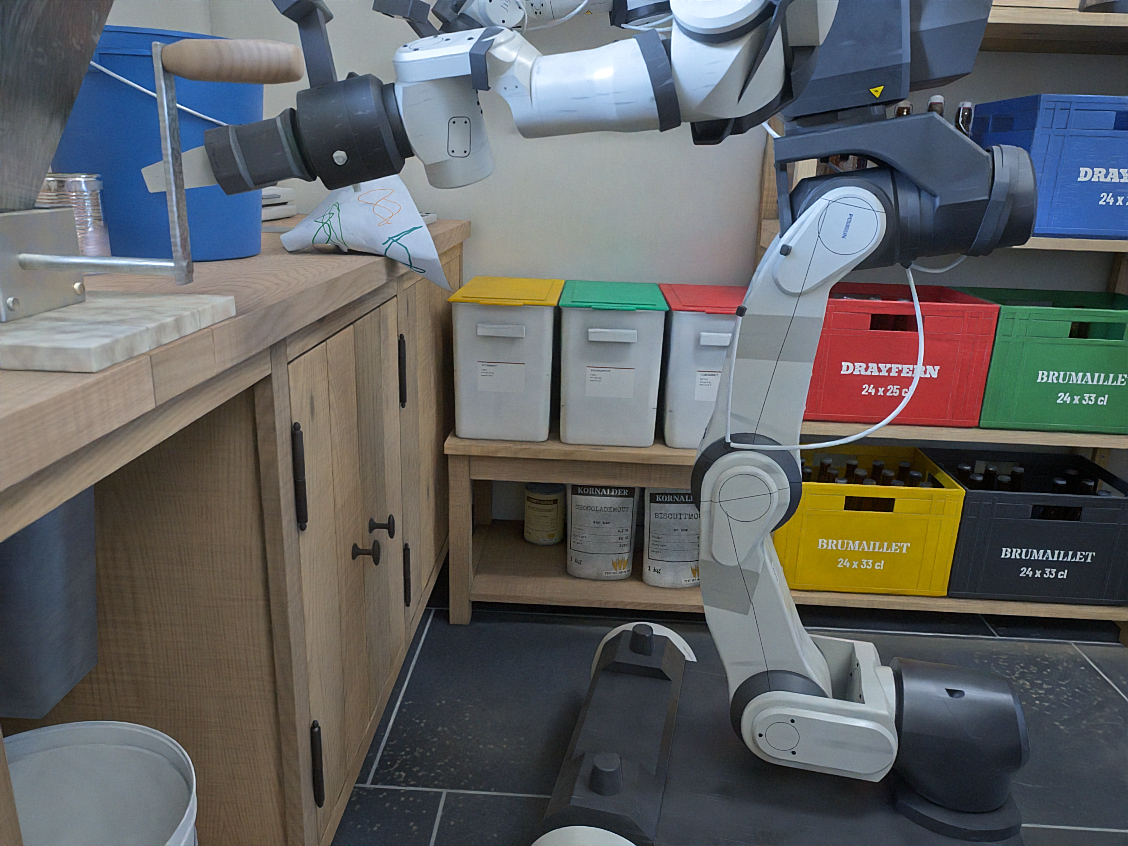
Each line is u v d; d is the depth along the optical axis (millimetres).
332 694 1148
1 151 589
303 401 980
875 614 2040
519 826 1350
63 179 919
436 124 736
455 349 1774
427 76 712
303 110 718
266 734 1029
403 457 1524
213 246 1110
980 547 1896
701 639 1905
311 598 1041
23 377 527
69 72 635
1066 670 1833
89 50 650
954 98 1958
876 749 1122
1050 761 1544
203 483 935
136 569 971
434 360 1792
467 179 767
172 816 920
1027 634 1973
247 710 1020
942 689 1148
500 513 2316
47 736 915
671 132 2008
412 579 1664
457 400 1807
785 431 1081
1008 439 1800
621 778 1138
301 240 1229
